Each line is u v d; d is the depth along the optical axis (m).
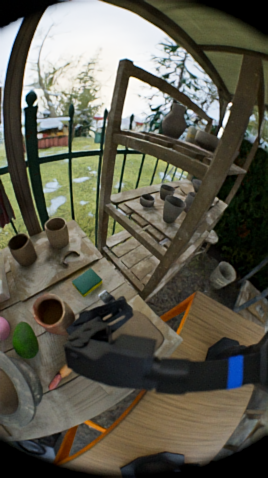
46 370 0.207
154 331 0.329
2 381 0.085
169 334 0.333
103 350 0.133
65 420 0.108
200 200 0.302
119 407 0.515
